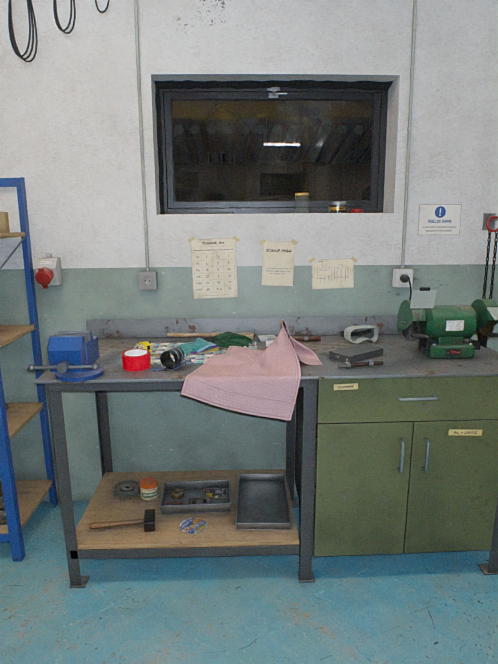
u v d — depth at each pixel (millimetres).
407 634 1710
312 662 1605
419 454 1856
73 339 1638
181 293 2351
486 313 1918
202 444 2522
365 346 2043
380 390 1795
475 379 1798
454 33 2136
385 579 1984
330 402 1799
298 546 1941
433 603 1851
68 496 1864
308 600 1878
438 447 1852
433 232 2323
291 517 2097
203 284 2343
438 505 1907
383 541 1934
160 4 2077
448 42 2144
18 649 1653
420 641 1679
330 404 1801
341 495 1883
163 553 1930
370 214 2297
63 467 1837
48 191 2230
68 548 1912
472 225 2323
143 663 1604
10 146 2182
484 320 1935
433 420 1829
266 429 2515
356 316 2367
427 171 2263
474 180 2278
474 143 2241
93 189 2235
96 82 2137
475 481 1889
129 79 2138
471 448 1858
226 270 2332
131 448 2515
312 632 1727
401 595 1895
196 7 2084
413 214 2303
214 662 1608
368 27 2122
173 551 1929
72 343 1634
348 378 1753
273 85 2288
